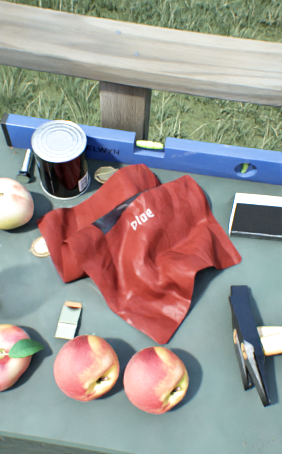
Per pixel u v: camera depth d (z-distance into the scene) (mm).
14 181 648
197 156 706
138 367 516
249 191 728
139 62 631
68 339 595
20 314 609
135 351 590
